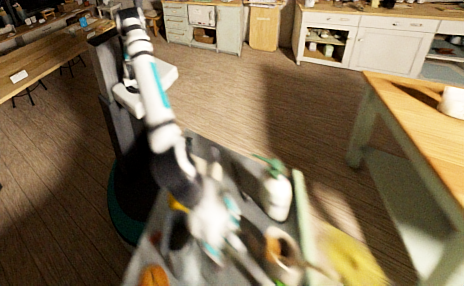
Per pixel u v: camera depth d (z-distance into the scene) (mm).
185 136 813
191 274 455
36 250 1014
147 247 520
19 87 1353
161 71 948
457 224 568
